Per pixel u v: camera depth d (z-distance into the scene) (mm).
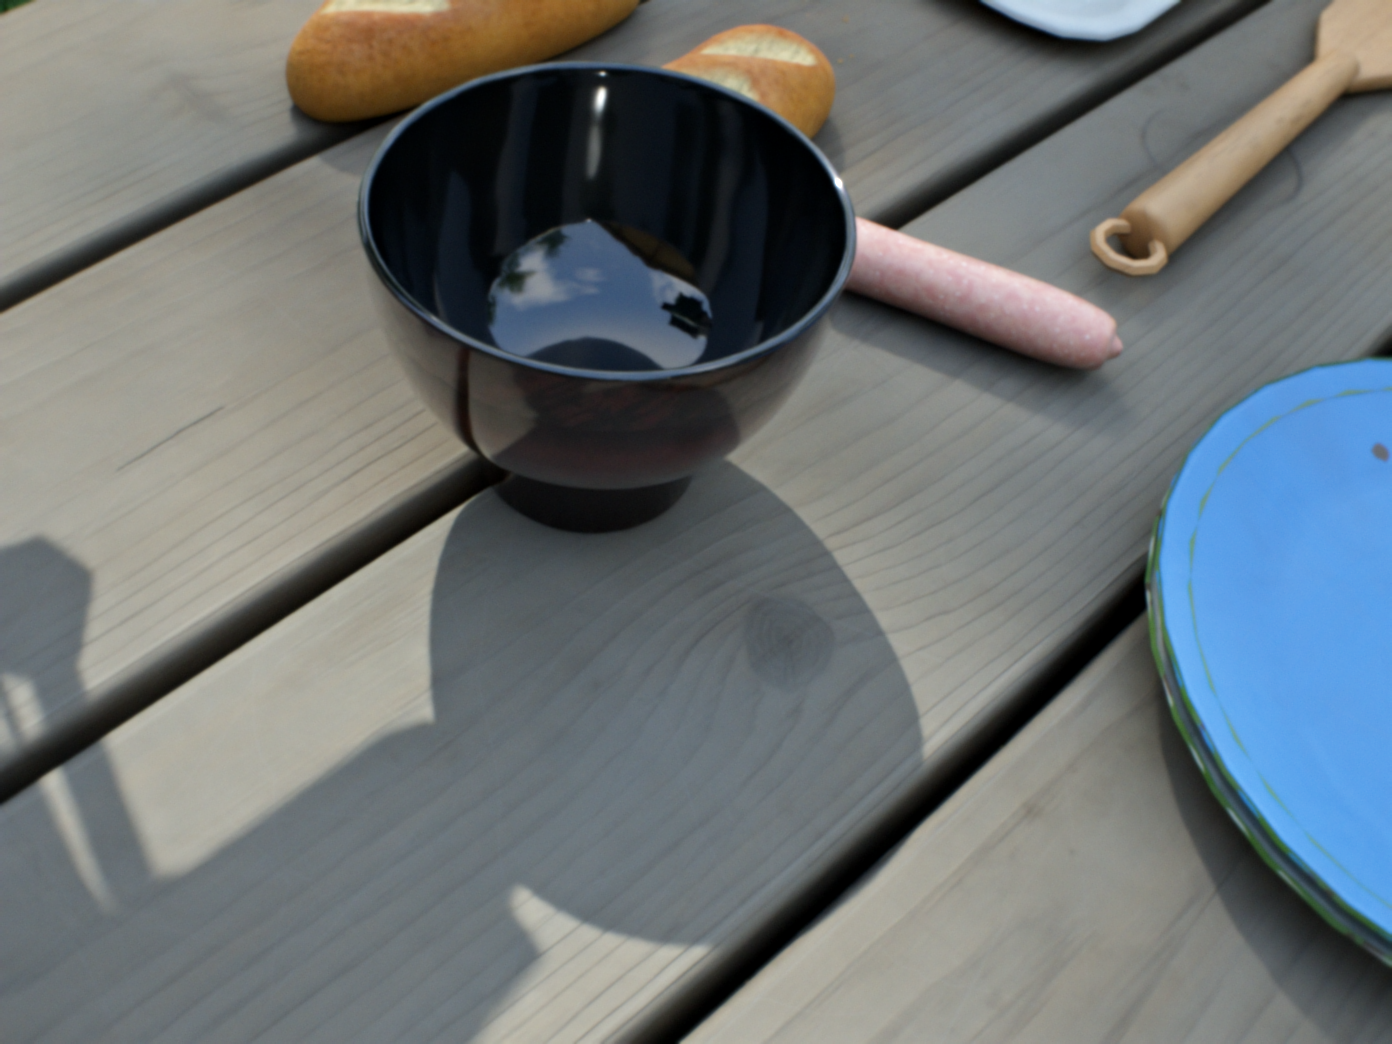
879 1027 356
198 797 376
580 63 422
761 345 360
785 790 394
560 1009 352
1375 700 410
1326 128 602
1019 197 550
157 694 406
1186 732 390
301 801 378
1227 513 437
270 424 452
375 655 407
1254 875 389
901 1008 360
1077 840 392
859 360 491
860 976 364
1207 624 410
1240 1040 361
